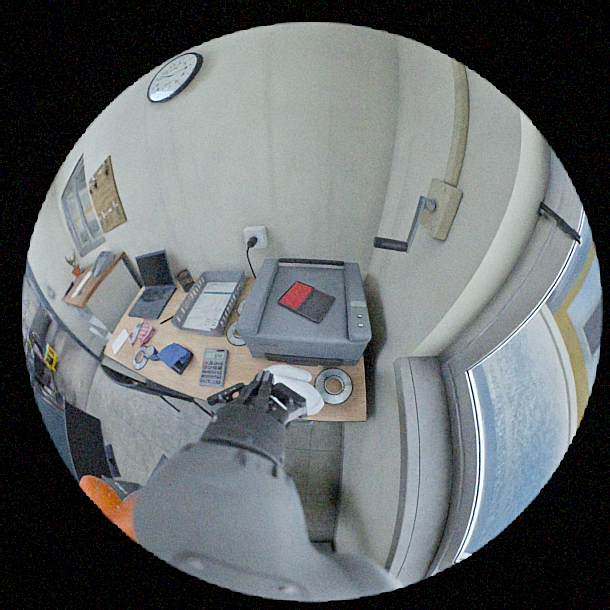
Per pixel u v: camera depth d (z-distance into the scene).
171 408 1.009
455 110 0.072
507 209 0.094
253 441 0.100
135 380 0.631
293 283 0.571
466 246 0.189
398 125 0.292
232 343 0.620
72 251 0.516
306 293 0.544
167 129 0.252
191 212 0.584
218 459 0.065
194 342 0.618
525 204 0.072
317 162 0.451
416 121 0.203
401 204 0.405
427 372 0.341
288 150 0.419
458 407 0.255
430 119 0.155
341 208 0.579
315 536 0.478
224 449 0.075
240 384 0.213
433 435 0.247
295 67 0.149
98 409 0.712
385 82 0.167
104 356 1.151
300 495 0.716
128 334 0.595
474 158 0.111
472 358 0.249
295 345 0.482
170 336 0.627
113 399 0.876
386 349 0.515
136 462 0.574
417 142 0.241
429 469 0.200
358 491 0.453
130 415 0.849
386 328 0.532
